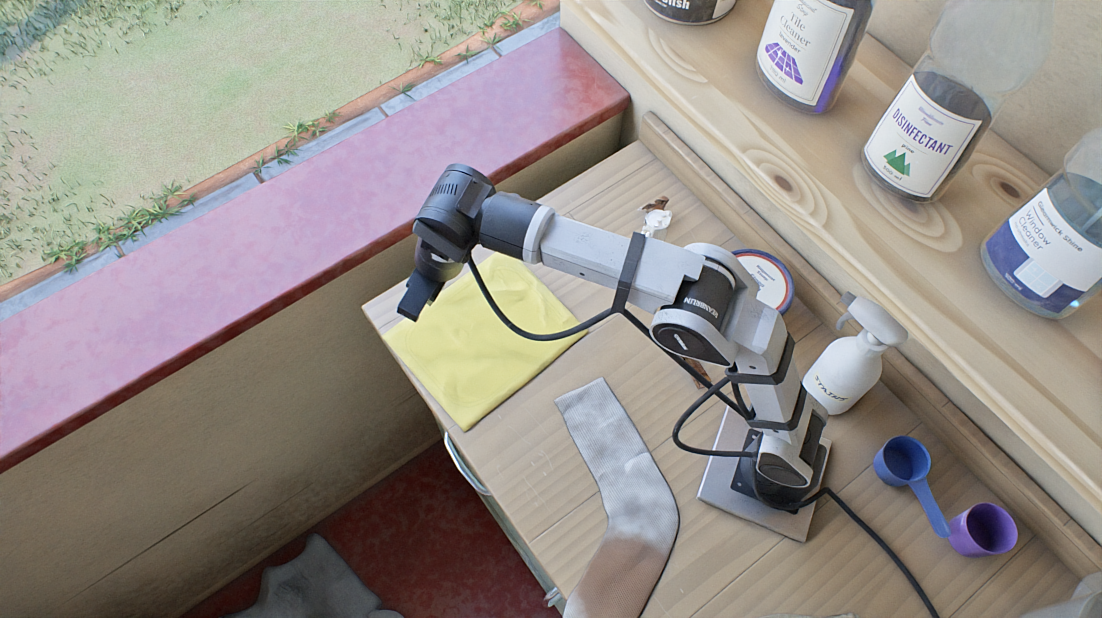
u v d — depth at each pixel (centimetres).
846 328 106.8
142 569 146.7
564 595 94.1
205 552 158.7
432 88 250.7
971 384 62.1
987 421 96.3
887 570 95.4
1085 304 64.0
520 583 180.0
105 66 254.9
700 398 78.1
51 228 225.4
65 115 245.1
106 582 141.6
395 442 178.2
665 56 76.9
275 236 111.9
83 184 232.7
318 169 117.5
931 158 63.4
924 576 95.1
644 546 96.2
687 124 116.0
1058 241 57.4
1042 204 57.9
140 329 104.9
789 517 97.3
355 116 245.6
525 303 112.2
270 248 110.9
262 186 116.0
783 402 76.6
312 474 162.6
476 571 181.2
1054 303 61.2
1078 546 91.7
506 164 118.1
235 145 239.7
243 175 234.8
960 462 101.7
